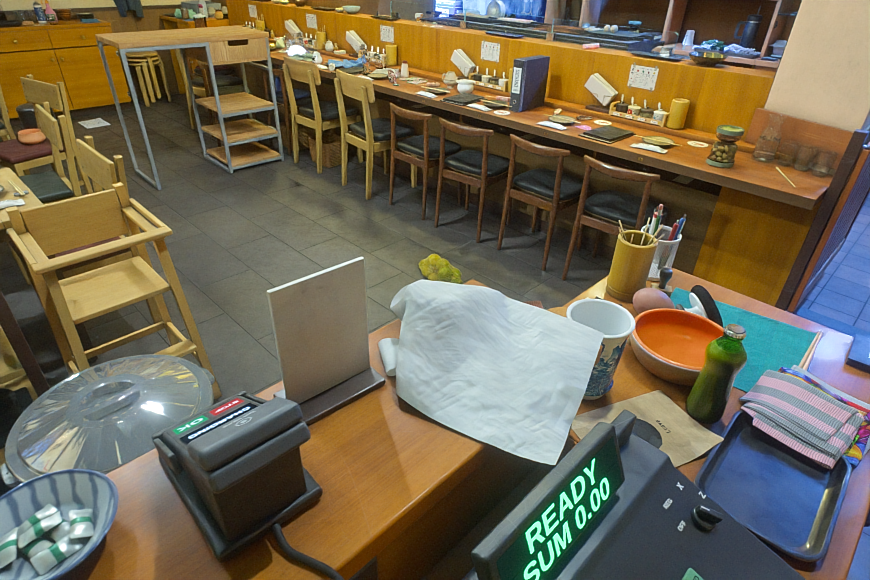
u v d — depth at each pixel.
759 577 0.541
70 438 1.229
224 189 3.872
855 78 2.128
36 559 0.400
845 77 2.158
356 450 0.519
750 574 0.541
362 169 4.302
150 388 1.361
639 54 2.821
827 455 0.718
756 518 0.654
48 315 1.844
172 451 0.461
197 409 1.364
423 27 3.786
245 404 0.486
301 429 0.398
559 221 3.256
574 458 0.505
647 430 0.774
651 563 0.527
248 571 0.415
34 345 2.319
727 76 2.541
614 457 0.541
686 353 0.903
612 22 5.113
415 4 5.162
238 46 3.800
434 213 3.608
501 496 0.659
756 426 0.762
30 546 0.408
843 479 0.692
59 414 1.285
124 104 5.669
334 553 0.430
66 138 2.574
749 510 0.664
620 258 1.033
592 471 0.514
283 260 3.009
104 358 2.258
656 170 2.820
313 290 0.506
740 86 2.517
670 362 0.817
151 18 5.854
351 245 3.184
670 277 1.060
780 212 2.371
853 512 0.668
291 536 0.441
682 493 0.594
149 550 0.428
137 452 1.225
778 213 2.378
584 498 0.506
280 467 0.423
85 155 2.230
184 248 3.099
